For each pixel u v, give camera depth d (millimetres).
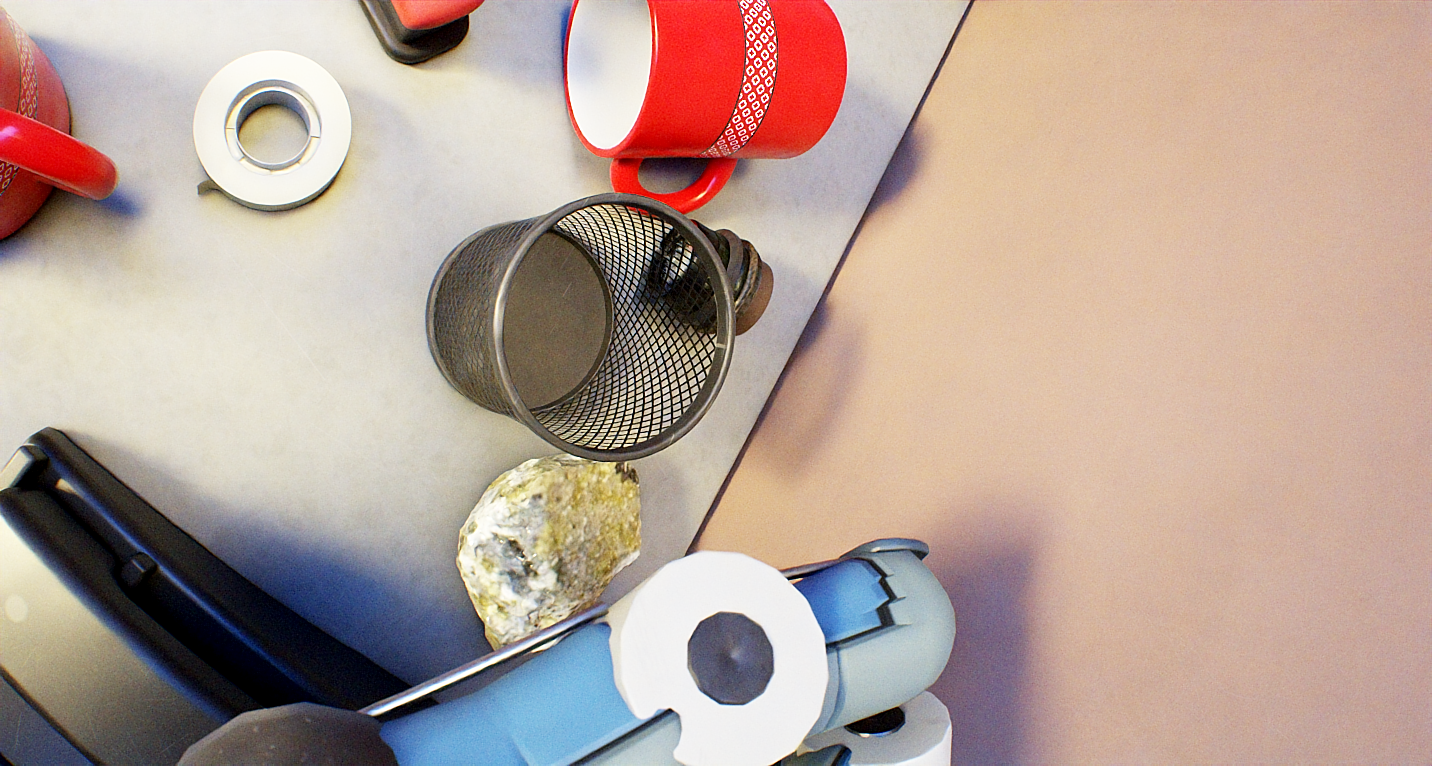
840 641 91
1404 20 197
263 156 213
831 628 94
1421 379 153
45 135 119
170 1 183
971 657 222
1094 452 229
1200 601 177
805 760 100
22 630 133
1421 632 126
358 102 230
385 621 259
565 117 280
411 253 251
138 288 193
